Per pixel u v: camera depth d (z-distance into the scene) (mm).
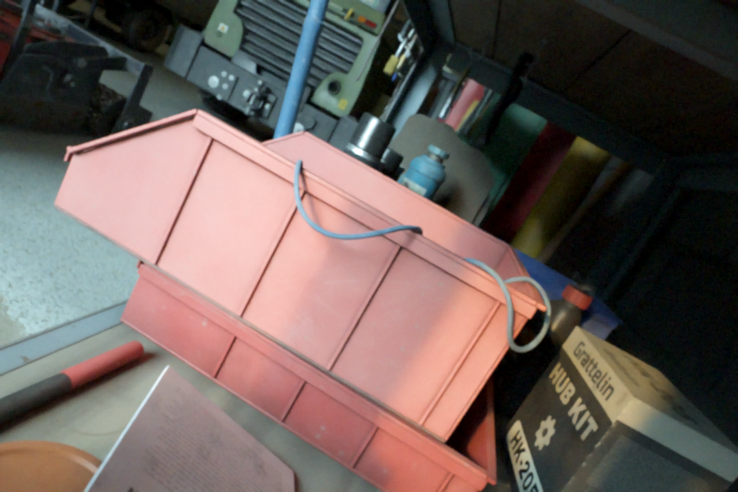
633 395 496
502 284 434
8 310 789
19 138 1429
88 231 1143
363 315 475
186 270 500
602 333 892
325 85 2842
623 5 514
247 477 381
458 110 2293
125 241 507
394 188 760
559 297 894
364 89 2869
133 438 309
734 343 782
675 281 1065
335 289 476
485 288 444
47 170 1328
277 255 481
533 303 439
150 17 4552
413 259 458
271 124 2891
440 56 1328
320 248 472
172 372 421
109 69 1673
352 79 2809
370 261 466
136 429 318
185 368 518
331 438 501
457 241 756
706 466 499
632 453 504
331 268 473
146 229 501
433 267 456
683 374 870
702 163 1120
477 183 1334
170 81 3952
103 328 511
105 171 499
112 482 265
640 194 1583
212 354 517
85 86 1632
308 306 483
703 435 494
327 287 477
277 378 505
